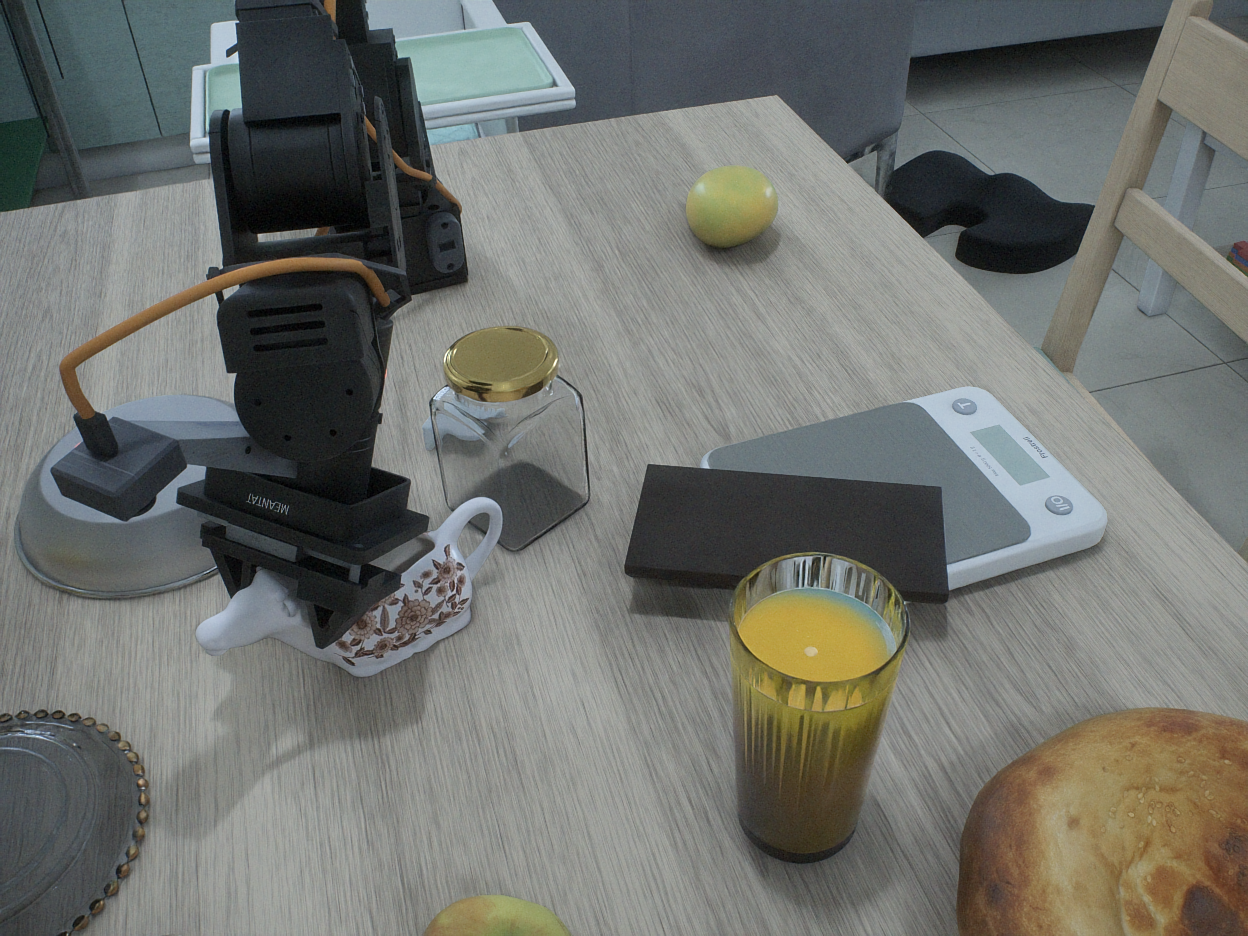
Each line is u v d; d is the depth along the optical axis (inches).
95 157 108.85
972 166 103.85
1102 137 112.16
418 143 32.03
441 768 22.55
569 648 24.87
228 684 24.29
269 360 18.23
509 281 36.78
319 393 18.81
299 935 19.90
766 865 20.77
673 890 20.43
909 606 25.57
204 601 26.19
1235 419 77.28
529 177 42.52
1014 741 22.71
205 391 32.55
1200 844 19.74
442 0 61.85
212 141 19.57
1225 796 20.36
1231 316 41.94
